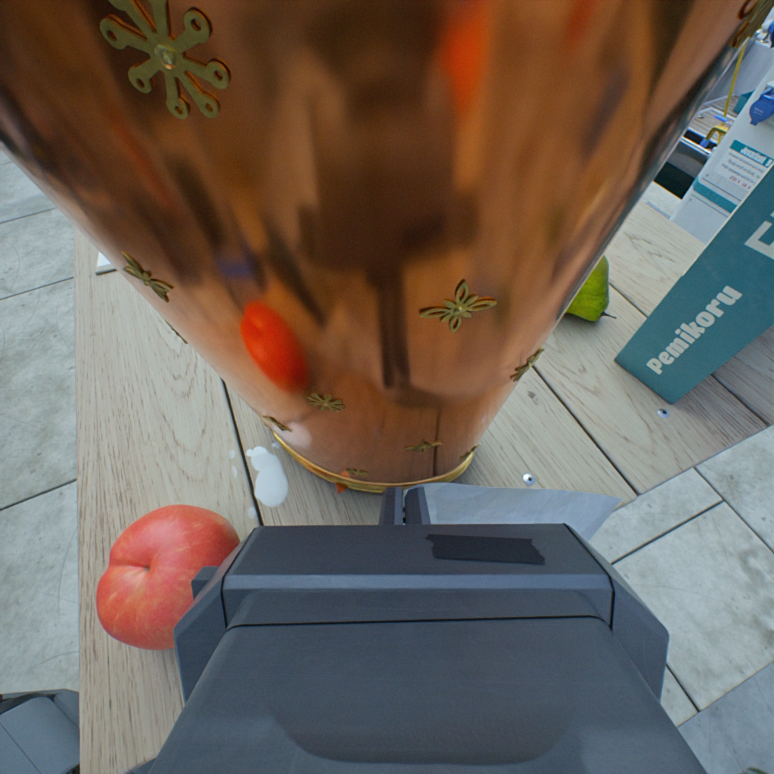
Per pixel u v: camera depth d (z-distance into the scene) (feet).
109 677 0.822
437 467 0.830
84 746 0.764
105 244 0.355
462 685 0.209
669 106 0.221
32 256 6.076
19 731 1.293
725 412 1.074
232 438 1.108
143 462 1.082
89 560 0.950
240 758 0.178
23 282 5.756
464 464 0.944
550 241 0.286
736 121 3.968
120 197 0.265
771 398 1.090
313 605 0.271
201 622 0.296
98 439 1.128
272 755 0.177
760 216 0.721
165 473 1.061
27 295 5.594
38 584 3.519
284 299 0.322
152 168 0.231
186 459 1.080
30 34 0.180
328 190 0.226
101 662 0.837
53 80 0.198
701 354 0.946
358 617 0.259
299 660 0.228
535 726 0.186
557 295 0.366
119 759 0.751
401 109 0.187
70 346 5.031
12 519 3.851
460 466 0.941
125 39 0.168
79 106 0.207
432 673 0.217
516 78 0.181
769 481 3.682
